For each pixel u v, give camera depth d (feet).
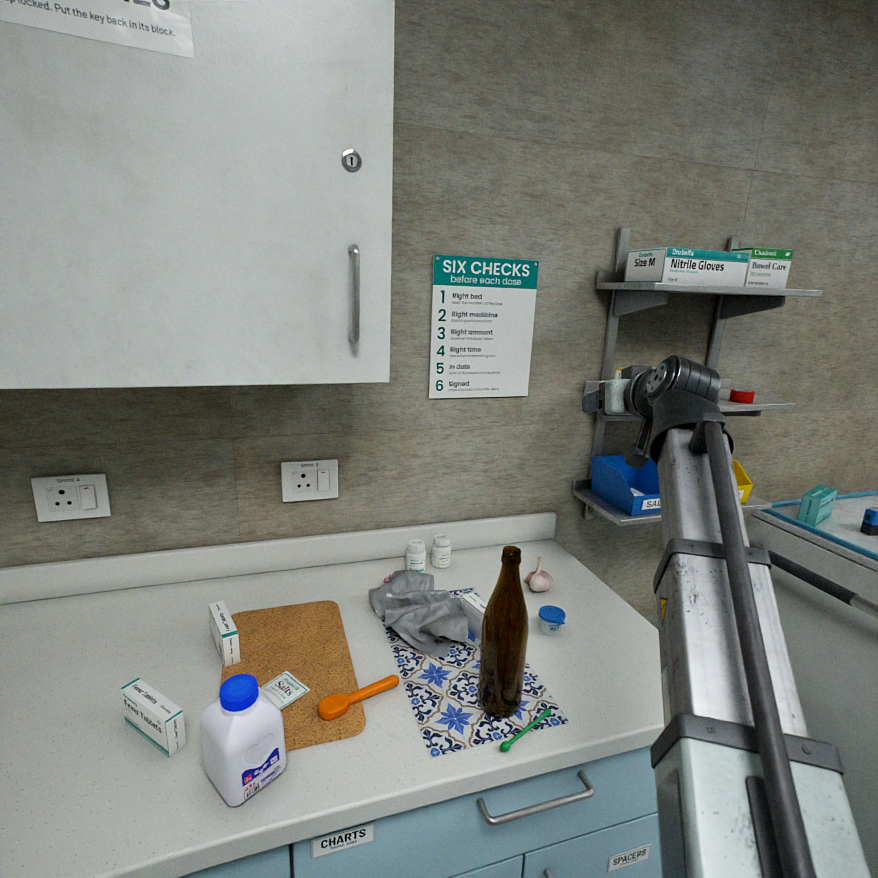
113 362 2.226
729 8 3.709
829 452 5.281
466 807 2.378
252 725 2.008
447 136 3.371
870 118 4.317
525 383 4.008
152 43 1.982
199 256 2.215
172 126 2.066
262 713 2.046
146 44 1.977
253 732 2.005
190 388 3.319
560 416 4.208
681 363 2.031
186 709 2.522
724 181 4.074
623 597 4.970
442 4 3.161
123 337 2.212
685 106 3.808
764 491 5.156
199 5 1.995
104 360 2.214
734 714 1.203
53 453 3.186
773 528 4.503
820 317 4.753
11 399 3.046
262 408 3.488
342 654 2.918
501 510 4.283
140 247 2.143
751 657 1.171
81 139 1.995
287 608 3.314
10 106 1.915
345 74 2.196
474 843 2.458
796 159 4.215
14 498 3.190
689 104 3.813
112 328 2.191
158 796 2.101
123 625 3.115
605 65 3.554
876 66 4.198
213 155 2.132
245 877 2.103
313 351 2.466
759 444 4.961
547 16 3.359
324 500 3.798
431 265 3.568
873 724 3.888
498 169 3.527
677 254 3.477
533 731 2.472
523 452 4.195
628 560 4.860
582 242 3.855
